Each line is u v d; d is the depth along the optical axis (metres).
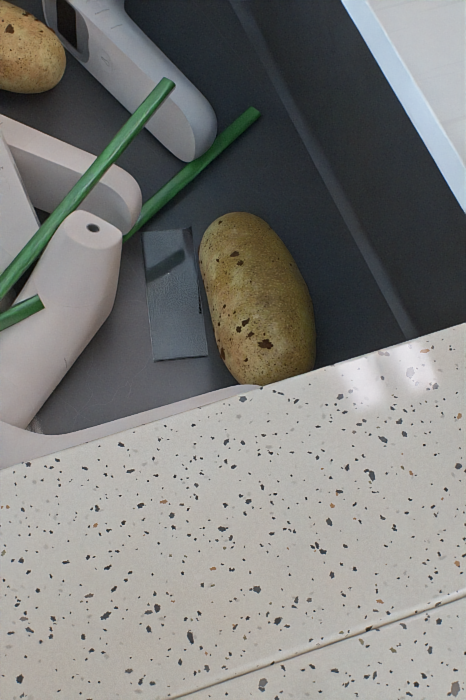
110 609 0.399
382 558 0.407
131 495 0.417
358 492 0.418
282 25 0.811
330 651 0.393
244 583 0.403
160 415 0.678
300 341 0.699
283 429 0.428
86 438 0.670
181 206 0.788
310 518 0.413
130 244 0.775
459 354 0.442
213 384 0.729
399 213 0.723
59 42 0.807
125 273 0.765
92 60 0.827
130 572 0.405
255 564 0.406
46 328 0.711
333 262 0.768
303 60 0.794
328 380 0.437
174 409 0.680
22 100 0.828
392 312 0.751
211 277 0.724
